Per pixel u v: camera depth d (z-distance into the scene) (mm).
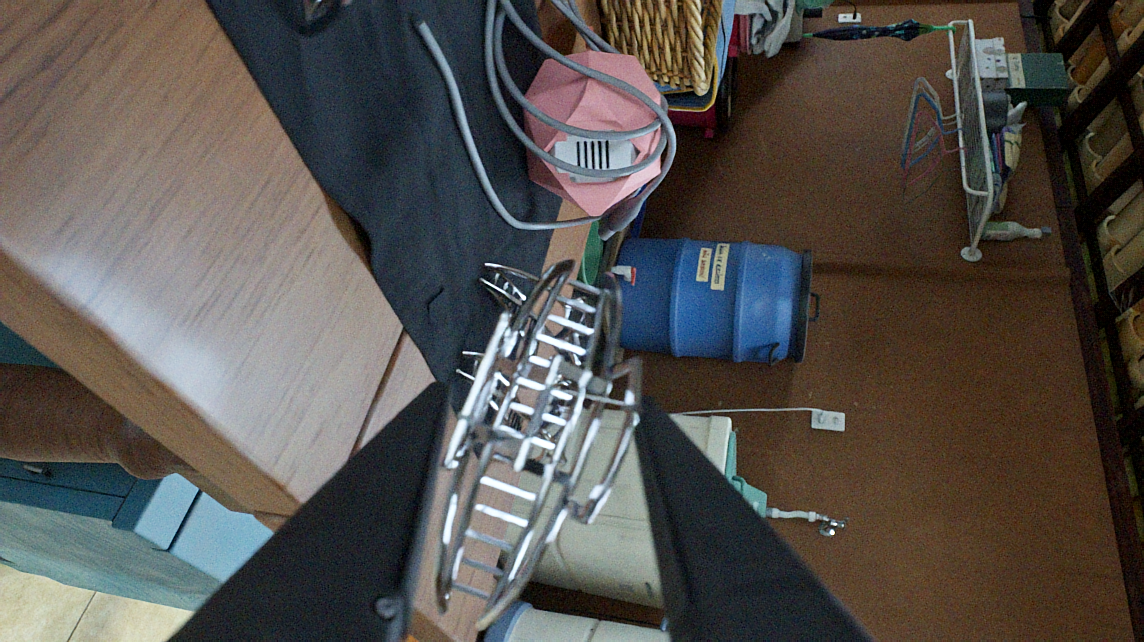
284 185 250
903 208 3403
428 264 353
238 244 231
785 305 2674
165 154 202
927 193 3433
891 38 4115
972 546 2510
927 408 2822
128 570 773
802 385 2960
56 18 170
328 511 137
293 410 264
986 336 2960
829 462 2758
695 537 142
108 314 189
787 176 3631
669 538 142
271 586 119
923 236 3294
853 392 2908
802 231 3416
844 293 3183
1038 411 2748
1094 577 2398
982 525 2545
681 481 159
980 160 3194
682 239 2891
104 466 627
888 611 2434
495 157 421
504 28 418
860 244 3322
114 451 476
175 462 442
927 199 3412
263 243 242
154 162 199
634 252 2857
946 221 3322
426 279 352
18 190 165
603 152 421
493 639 2116
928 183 3467
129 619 1166
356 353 300
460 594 423
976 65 3383
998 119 3264
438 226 358
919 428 2781
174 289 209
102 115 183
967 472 2658
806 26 4294
